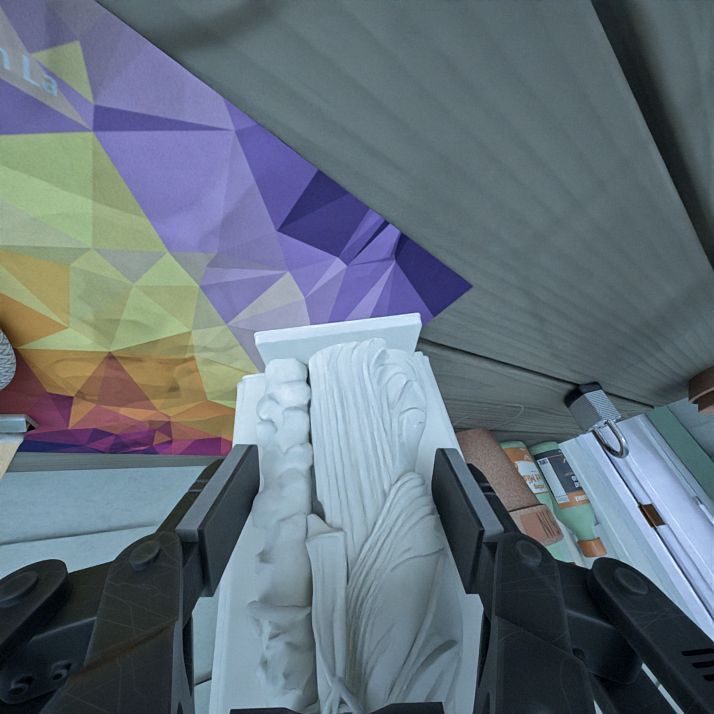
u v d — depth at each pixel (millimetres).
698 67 73
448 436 133
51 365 115
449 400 235
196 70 57
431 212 92
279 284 103
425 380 149
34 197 68
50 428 154
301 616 81
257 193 77
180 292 98
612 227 112
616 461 1431
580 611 57
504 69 66
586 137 82
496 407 274
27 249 78
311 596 89
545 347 188
